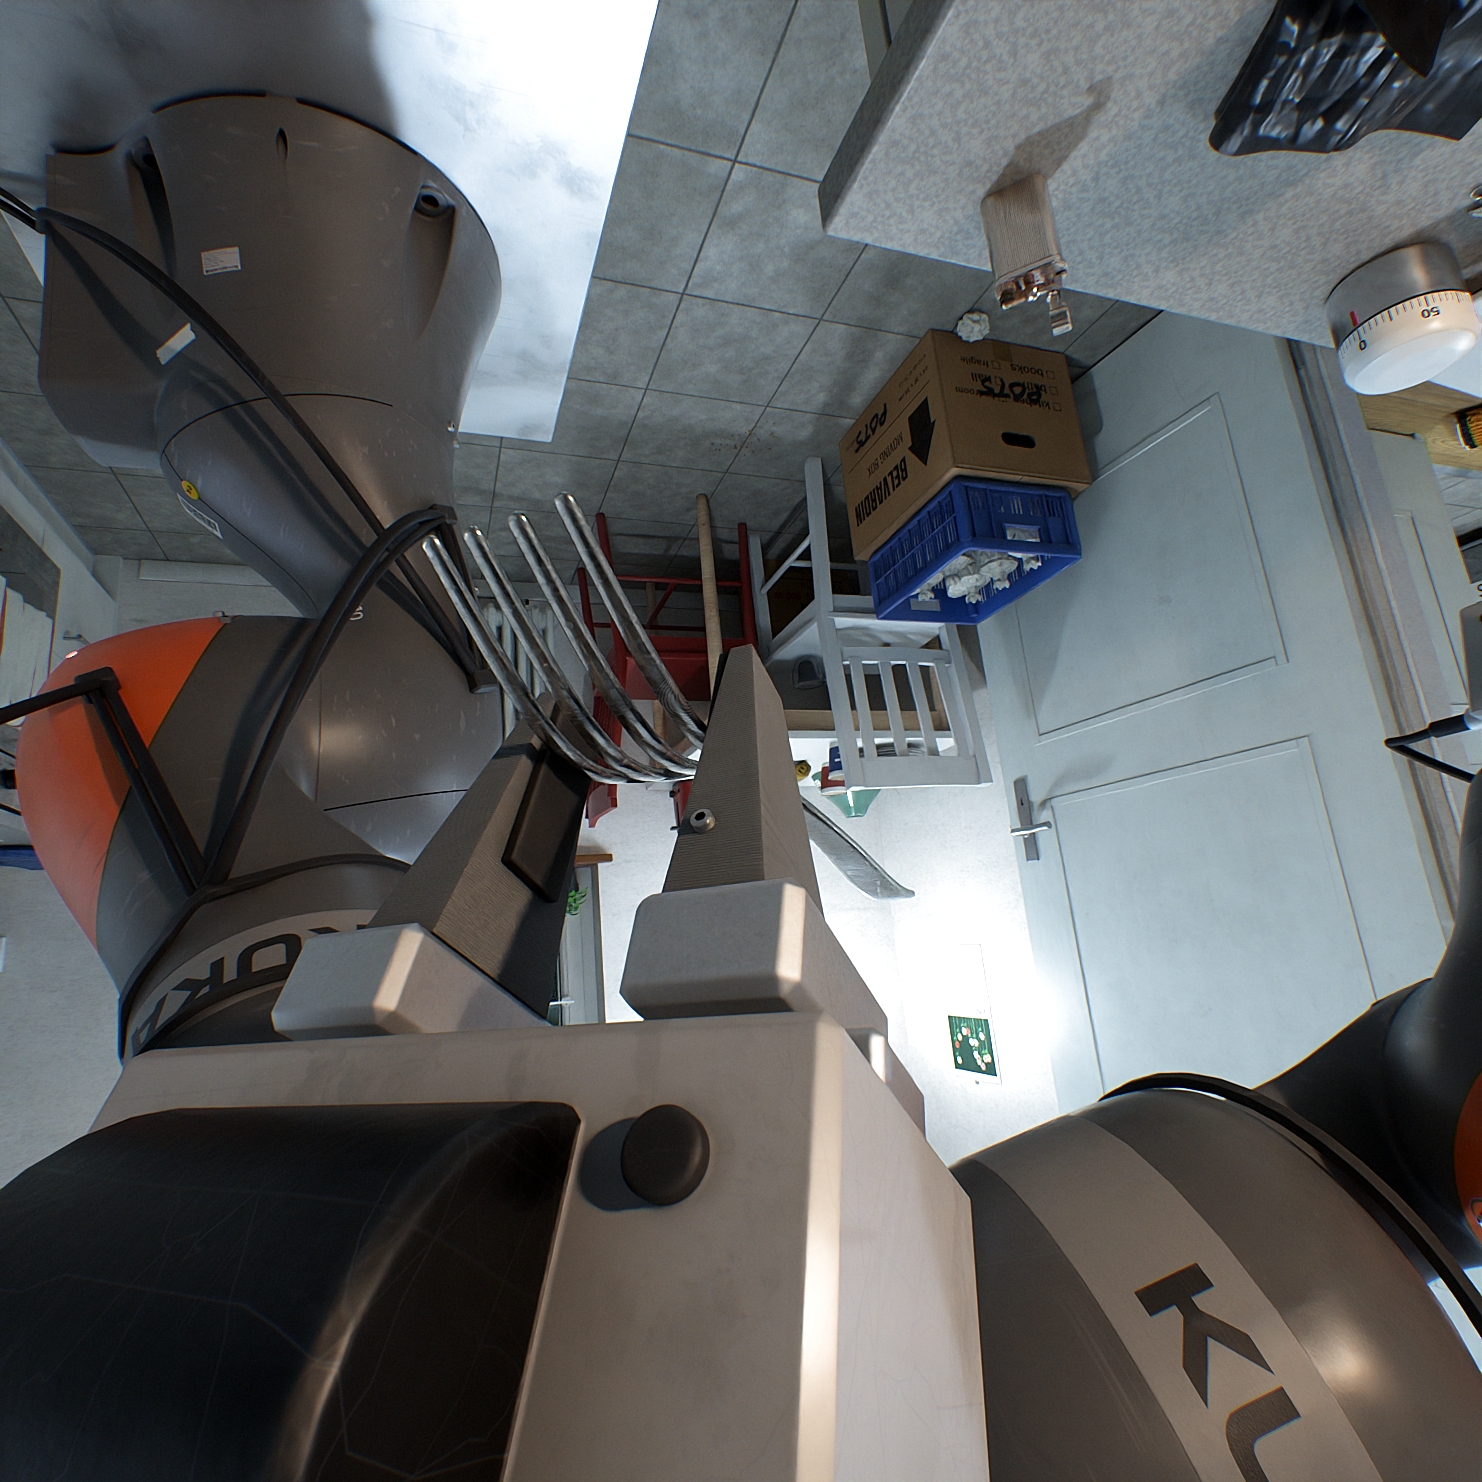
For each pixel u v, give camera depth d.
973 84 0.358
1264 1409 0.168
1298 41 0.338
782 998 0.072
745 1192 0.053
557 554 2.687
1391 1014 0.324
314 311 0.479
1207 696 1.693
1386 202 0.440
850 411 2.075
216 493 0.485
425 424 0.524
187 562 2.527
